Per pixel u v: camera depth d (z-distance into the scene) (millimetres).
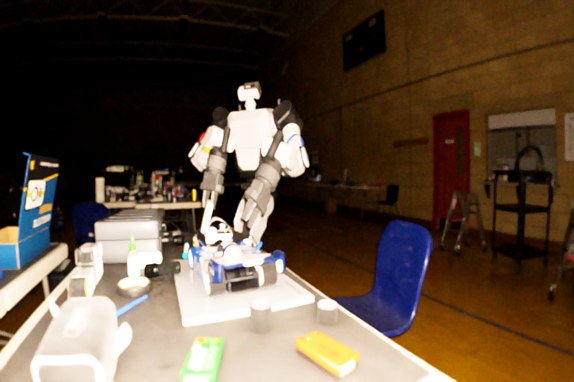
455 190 5540
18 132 14853
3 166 13100
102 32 13221
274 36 15050
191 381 340
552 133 5066
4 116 12740
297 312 576
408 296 1201
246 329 506
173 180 5731
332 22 9693
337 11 9355
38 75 16481
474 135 4957
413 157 6577
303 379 370
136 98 21833
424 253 1137
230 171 25563
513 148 5946
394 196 7006
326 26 10084
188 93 25017
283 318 550
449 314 2223
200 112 25551
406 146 6784
